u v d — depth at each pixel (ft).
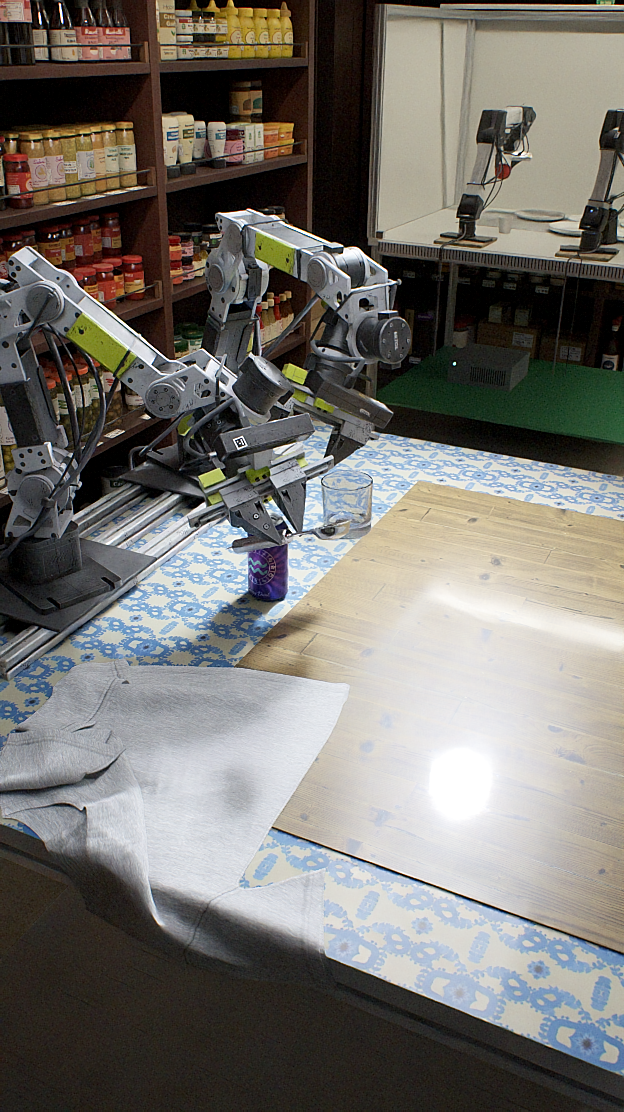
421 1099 4.676
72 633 4.429
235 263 4.836
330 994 3.025
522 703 4.000
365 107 15.233
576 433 12.562
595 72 13.495
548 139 14.126
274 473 4.075
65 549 4.529
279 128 10.905
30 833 3.327
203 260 10.103
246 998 5.152
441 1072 4.799
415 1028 2.917
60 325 3.995
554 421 12.940
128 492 5.540
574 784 3.572
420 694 4.044
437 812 3.433
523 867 3.212
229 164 10.164
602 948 2.941
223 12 9.401
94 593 4.472
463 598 4.736
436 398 13.683
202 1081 4.740
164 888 3.109
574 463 13.647
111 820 3.303
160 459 5.835
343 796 3.498
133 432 9.367
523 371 14.437
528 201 14.611
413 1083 4.747
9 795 3.479
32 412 4.161
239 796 3.479
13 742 3.657
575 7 12.202
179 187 9.161
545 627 4.515
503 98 14.166
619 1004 2.771
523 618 4.582
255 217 4.940
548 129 14.070
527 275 15.272
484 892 3.116
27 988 5.185
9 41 7.115
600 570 5.004
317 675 4.153
